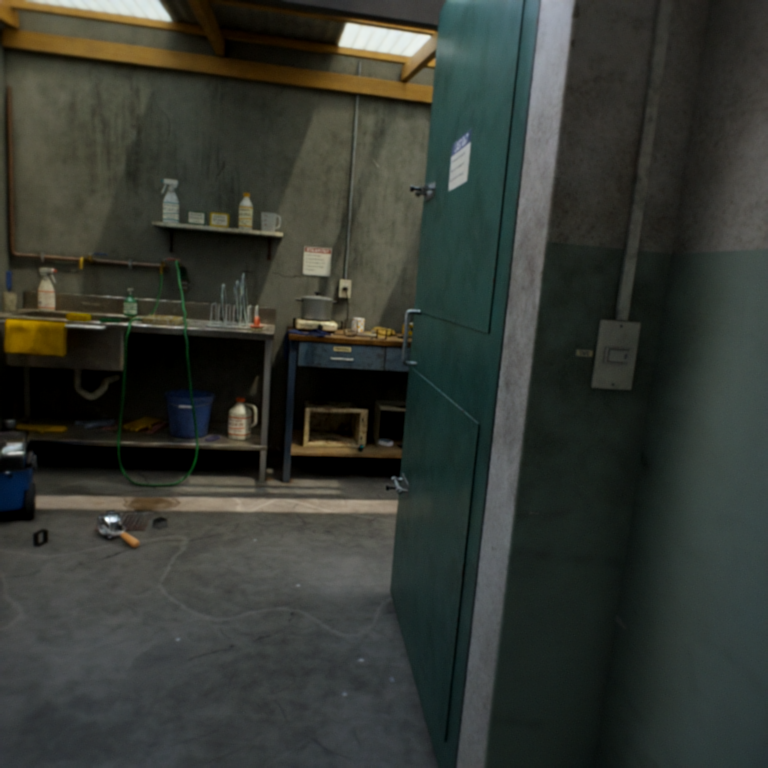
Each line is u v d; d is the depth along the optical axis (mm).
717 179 959
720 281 941
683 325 1023
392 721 1741
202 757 1558
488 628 1199
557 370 1067
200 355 4024
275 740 1635
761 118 875
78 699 1728
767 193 858
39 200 3706
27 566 2441
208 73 3708
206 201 3862
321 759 1583
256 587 2422
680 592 998
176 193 3825
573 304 1050
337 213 4007
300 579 2513
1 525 2787
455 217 1692
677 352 1035
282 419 4188
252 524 3022
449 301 1709
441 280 1822
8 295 3466
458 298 1612
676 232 1053
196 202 3854
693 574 969
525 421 1076
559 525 1121
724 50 956
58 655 1911
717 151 961
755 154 883
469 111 1604
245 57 3753
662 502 1055
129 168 3756
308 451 3674
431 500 1795
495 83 1387
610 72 990
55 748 1549
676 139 1028
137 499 3220
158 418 4051
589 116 997
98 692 1762
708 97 988
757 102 884
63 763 1505
